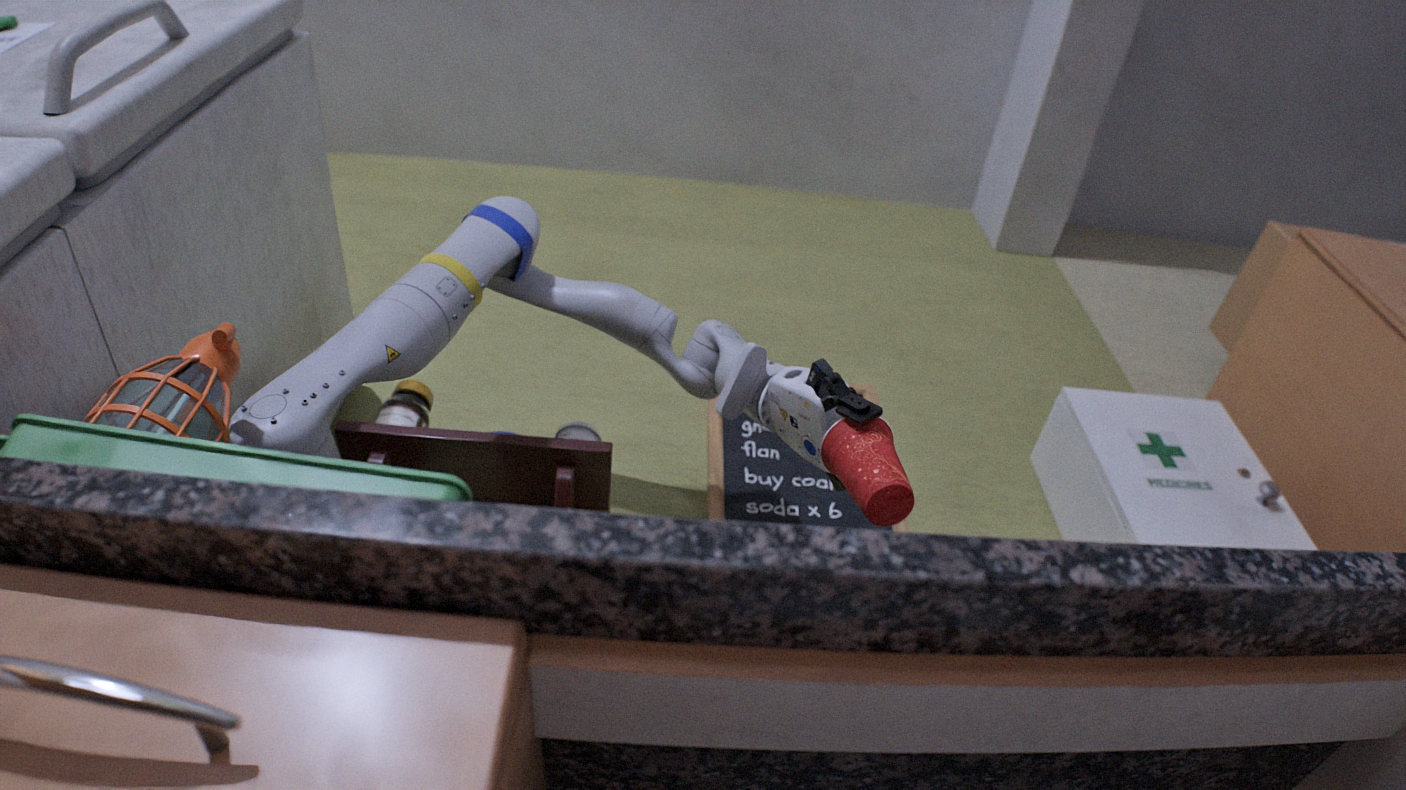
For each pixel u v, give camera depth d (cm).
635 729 42.5
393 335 85.2
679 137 204.3
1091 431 124.0
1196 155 206.8
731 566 37.2
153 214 71.9
